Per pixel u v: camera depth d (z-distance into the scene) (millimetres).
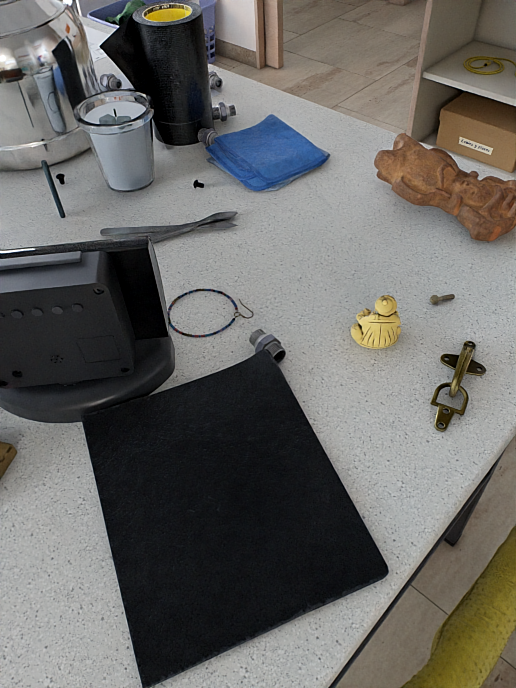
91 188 711
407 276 581
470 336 524
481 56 1833
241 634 361
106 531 414
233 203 677
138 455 449
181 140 764
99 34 1042
